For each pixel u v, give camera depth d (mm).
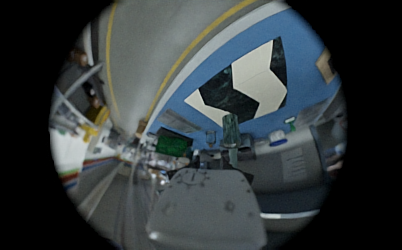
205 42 577
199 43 592
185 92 201
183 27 433
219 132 409
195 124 351
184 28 443
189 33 494
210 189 59
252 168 481
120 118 2336
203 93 198
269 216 108
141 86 1122
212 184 67
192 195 52
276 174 324
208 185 66
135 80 995
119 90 1139
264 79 129
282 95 147
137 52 603
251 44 78
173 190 58
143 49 590
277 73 105
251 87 158
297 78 88
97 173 2220
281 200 159
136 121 2412
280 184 268
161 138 491
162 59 754
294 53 51
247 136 382
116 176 5186
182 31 472
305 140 238
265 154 451
